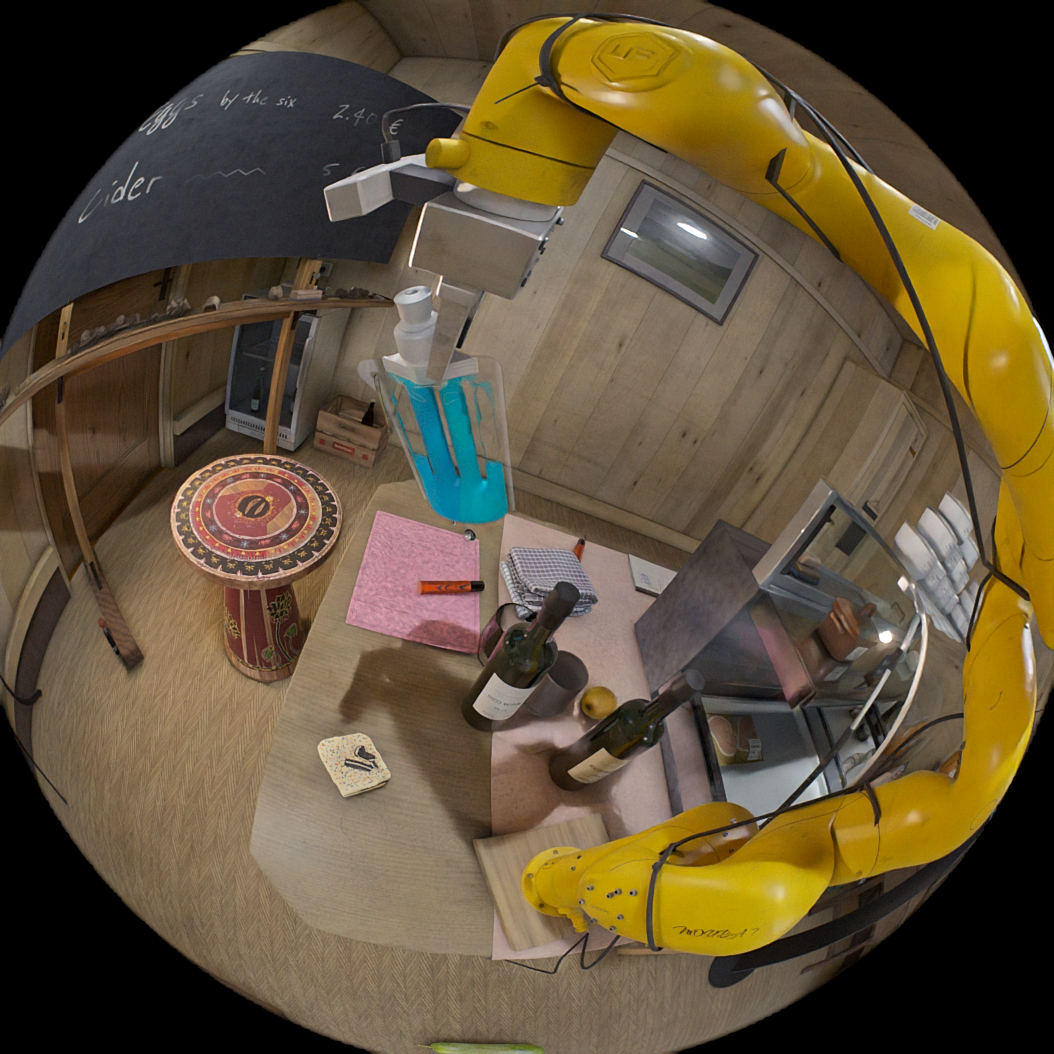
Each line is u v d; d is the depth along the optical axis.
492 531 0.995
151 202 0.288
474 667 0.667
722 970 0.445
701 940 0.101
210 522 0.737
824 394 2.275
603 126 0.106
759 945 0.070
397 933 0.247
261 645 0.980
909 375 1.842
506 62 0.072
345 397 2.264
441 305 0.216
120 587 0.901
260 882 0.498
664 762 0.619
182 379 1.313
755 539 0.751
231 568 0.687
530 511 2.575
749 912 0.094
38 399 0.305
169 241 0.479
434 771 0.485
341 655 0.571
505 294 0.194
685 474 2.698
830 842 0.116
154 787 0.506
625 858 0.202
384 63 0.781
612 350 2.214
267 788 0.345
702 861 0.189
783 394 2.311
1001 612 0.075
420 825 0.407
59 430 0.408
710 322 2.072
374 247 1.309
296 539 0.838
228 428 1.880
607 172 1.544
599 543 1.155
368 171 0.145
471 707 0.554
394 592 0.716
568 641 0.804
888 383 1.660
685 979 0.451
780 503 2.605
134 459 1.166
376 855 0.343
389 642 0.633
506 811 0.470
